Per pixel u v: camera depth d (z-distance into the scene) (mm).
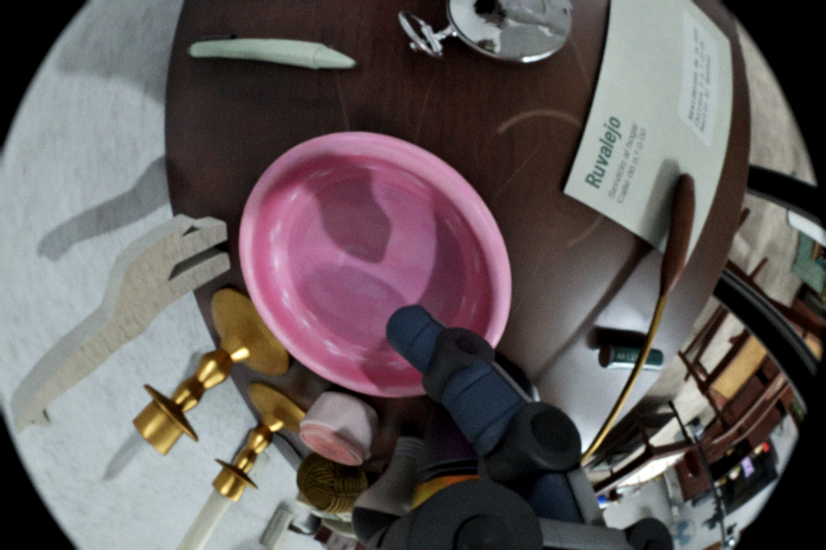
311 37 72
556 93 65
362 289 117
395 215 96
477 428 50
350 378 123
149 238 82
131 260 70
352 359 132
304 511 506
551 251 95
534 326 114
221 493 126
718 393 370
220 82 87
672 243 64
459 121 81
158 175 129
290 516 356
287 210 101
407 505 117
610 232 83
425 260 102
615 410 89
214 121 100
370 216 99
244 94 90
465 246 92
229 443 251
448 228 92
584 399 129
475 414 52
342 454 162
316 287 123
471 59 67
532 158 80
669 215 68
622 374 113
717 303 584
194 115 99
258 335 156
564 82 62
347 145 67
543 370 125
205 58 79
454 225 90
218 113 97
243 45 66
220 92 90
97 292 89
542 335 115
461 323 108
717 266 64
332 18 66
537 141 77
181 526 118
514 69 65
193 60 79
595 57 51
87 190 65
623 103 55
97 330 52
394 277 109
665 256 69
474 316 100
